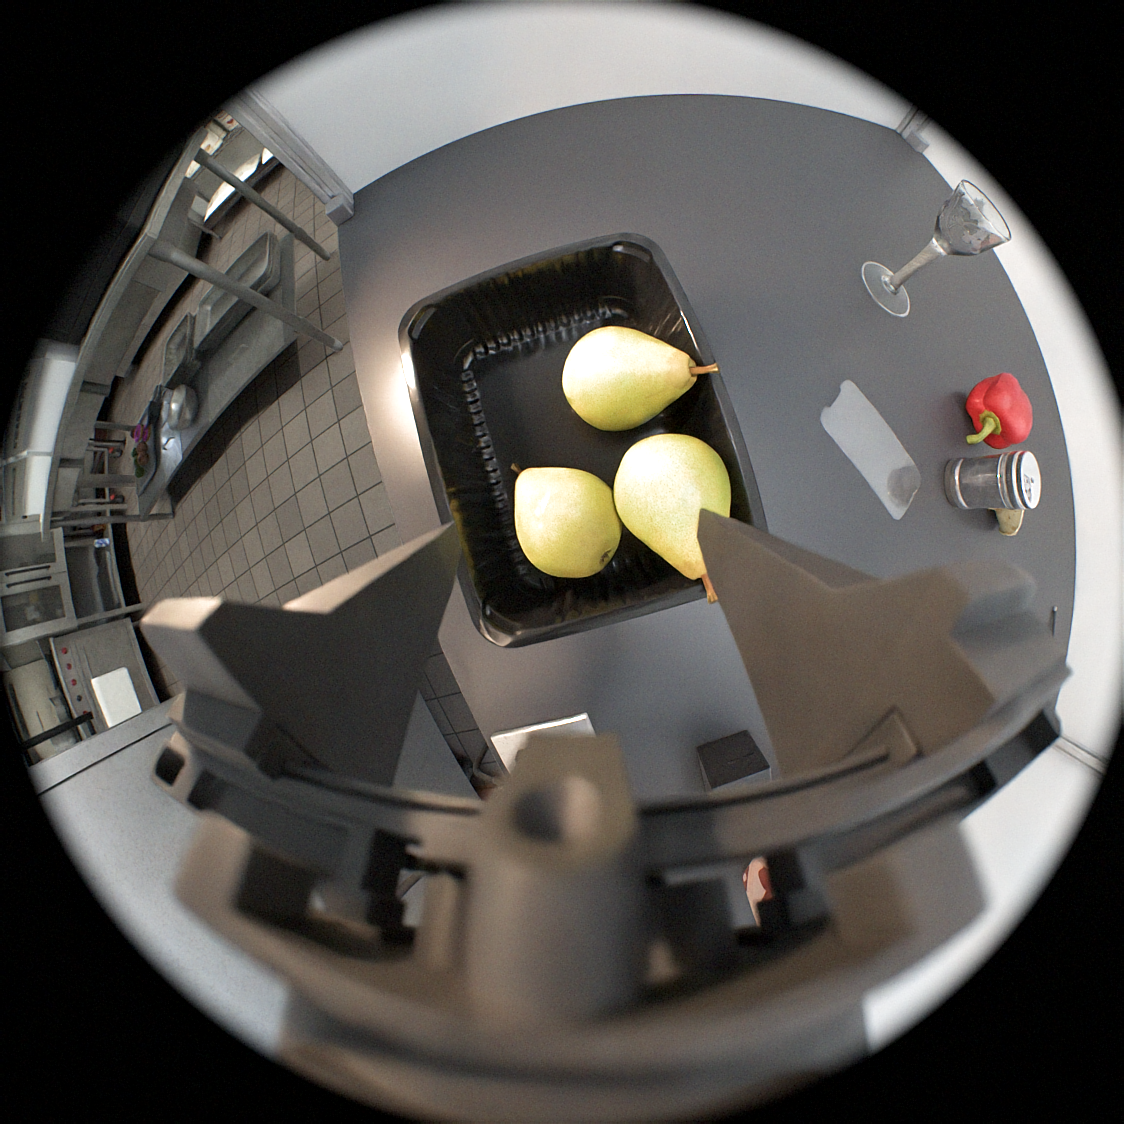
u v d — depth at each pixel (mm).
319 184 177
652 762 276
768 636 68
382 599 68
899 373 203
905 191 142
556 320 231
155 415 888
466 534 208
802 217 188
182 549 1264
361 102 105
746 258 207
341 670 55
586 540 191
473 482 237
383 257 238
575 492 188
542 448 250
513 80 134
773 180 182
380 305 246
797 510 236
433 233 230
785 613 61
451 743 1177
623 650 265
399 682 74
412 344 186
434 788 866
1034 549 192
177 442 890
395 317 246
